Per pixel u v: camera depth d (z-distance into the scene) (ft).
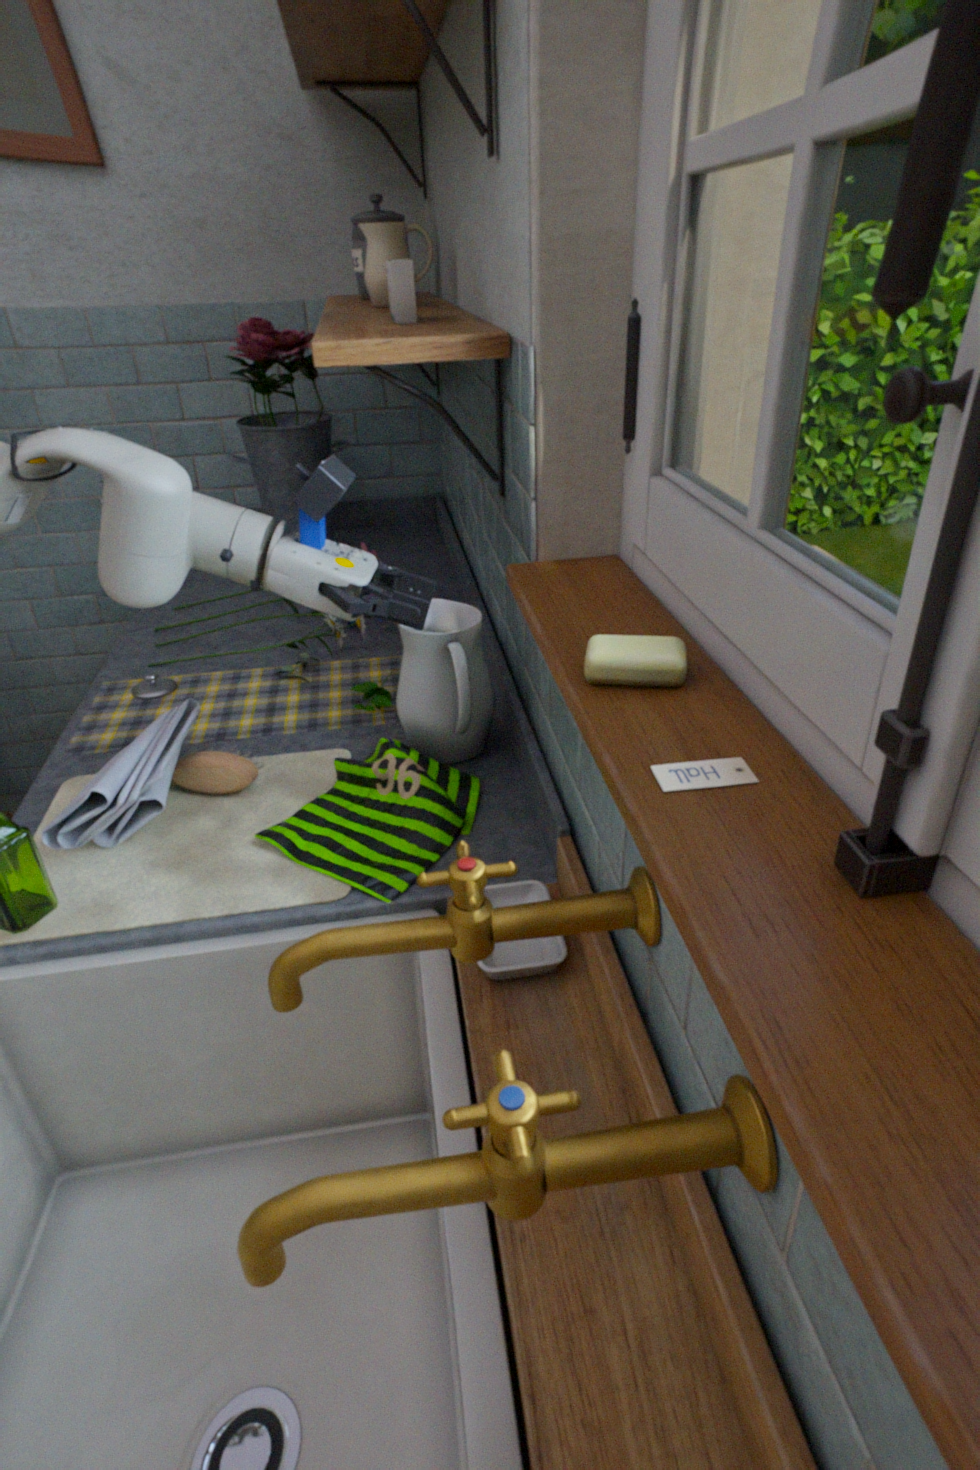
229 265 5.893
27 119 5.405
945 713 1.309
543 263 2.705
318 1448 2.478
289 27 4.079
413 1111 3.354
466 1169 1.464
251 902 2.905
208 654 4.765
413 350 3.070
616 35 2.462
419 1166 1.471
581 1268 1.850
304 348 5.623
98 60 5.341
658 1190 1.994
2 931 2.829
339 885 2.964
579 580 2.982
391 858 3.092
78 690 7.253
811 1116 1.140
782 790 1.805
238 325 5.477
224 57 5.391
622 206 2.661
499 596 4.188
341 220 5.861
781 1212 1.482
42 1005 2.803
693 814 1.740
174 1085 3.079
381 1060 3.184
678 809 1.757
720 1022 1.676
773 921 1.462
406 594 2.847
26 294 5.815
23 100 5.370
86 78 5.368
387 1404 2.549
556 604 2.791
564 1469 1.570
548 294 2.752
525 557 3.341
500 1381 1.722
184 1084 3.084
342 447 5.937
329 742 3.861
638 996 2.296
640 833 1.714
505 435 3.482
